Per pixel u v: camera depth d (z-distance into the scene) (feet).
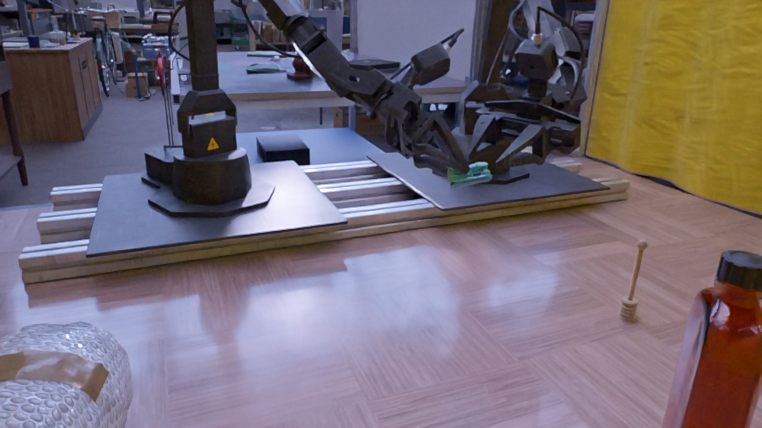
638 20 4.271
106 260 2.586
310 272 2.634
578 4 11.152
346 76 2.276
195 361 1.964
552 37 2.684
